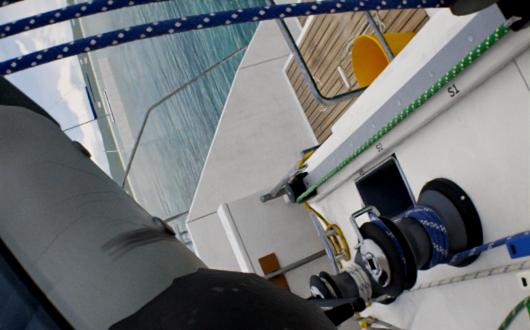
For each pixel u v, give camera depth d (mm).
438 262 678
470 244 658
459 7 316
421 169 764
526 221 552
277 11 296
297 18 3374
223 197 3039
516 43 440
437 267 807
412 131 716
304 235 2144
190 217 2970
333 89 2688
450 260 679
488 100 556
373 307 1147
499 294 648
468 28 478
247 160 3122
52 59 266
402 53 982
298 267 2100
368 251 683
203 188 3025
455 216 663
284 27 1406
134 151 3044
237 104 3190
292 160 3185
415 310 936
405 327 1005
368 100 851
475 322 731
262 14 294
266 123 3203
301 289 2076
